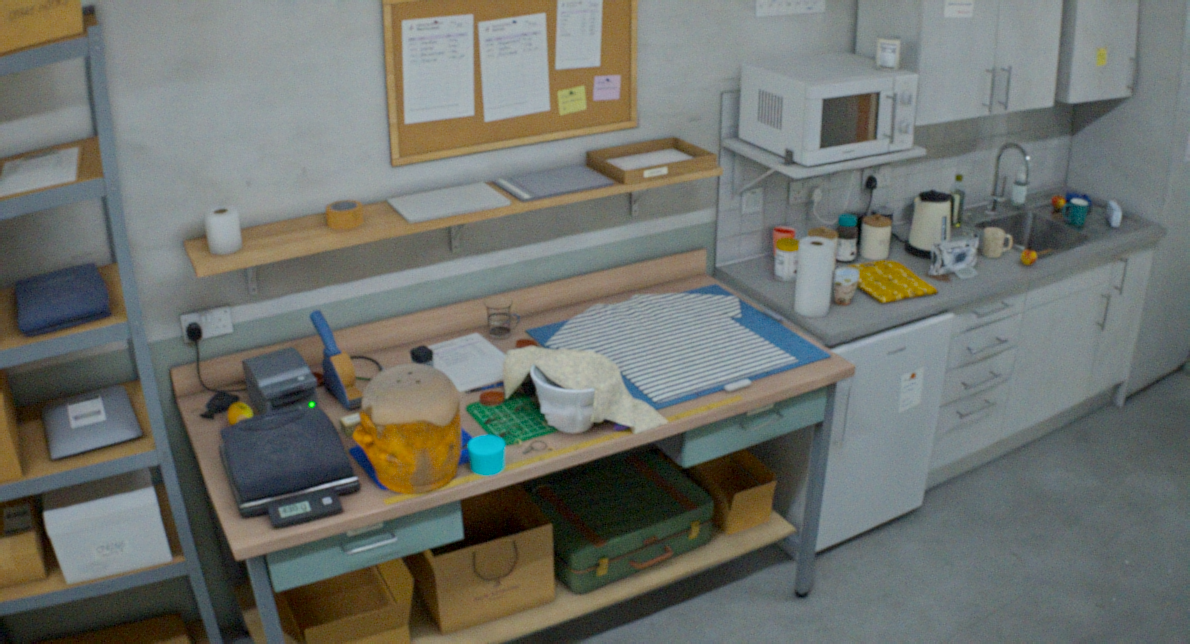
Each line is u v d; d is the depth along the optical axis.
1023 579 3.481
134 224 2.675
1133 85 4.068
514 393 2.936
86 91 2.476
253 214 2.843
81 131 2.507
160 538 2.600
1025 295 3.781
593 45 3.165
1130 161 4.267
